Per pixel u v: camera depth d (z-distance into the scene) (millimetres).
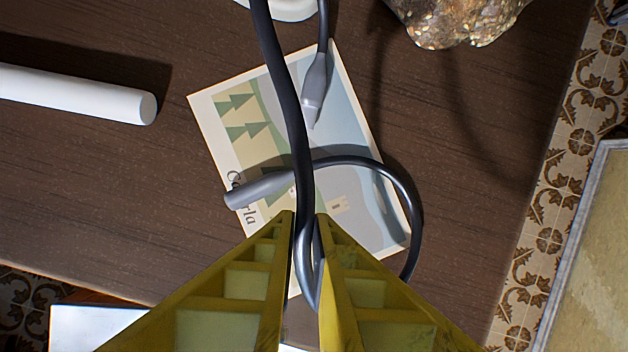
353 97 197
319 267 74
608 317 979
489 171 203
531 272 1158
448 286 203
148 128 194
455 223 203
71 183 193
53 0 190
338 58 196
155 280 196
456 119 201
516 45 201
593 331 1007
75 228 194
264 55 101
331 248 77
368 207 199
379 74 198
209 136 194
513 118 202
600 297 1016
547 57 202
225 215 197
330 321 55
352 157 191
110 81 192
